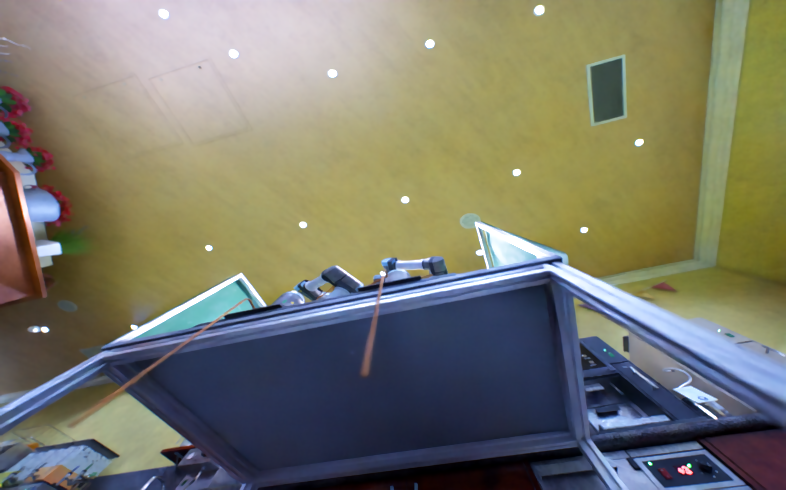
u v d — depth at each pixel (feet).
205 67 6.715
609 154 7.628
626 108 7.094
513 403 2.653
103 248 8.944
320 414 2.731
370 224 8.565
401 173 7.864
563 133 7.388
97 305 9.982
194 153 7.622
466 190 8.083
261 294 9.760
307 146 7.539
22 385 11.927
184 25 6.357
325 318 2.049
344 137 7.435
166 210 8.364
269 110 7.144
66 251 7.797
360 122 7.270
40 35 6.442
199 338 2.101
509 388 2.556
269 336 2.269
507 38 6.463
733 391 0.845
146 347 2.172
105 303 9.942
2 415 1.646
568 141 7.478
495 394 2.594
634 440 2.940
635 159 7.688
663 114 7.181
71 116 7.209
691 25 6.353
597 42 6.497
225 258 9.108
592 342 4.798
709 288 7.754
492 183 7.991
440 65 6.702
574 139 7.455
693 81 6.850
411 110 7.142
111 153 7.623
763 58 5.997
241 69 6.741
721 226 8.148
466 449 2.900
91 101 7.045
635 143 7.479
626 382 3.954
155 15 6.276
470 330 2.238
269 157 7.669
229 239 8.798
